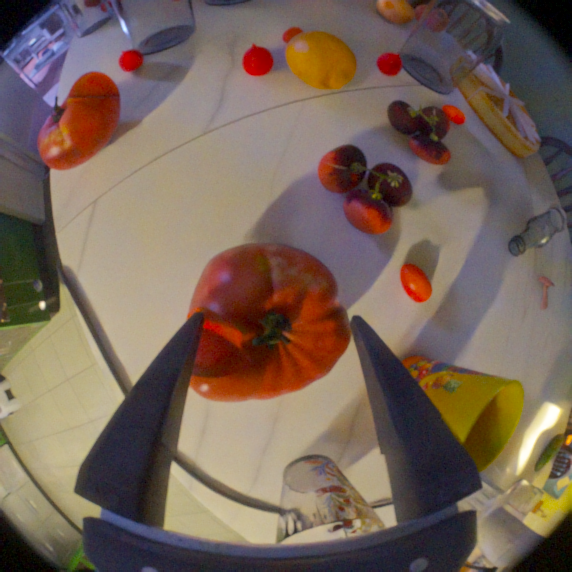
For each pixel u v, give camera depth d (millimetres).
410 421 79
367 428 218
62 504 869
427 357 225
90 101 133
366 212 181
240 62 217
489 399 97
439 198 232
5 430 839
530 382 248
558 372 264
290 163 218
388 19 240
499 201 245
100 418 1021
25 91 541
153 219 205
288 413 211
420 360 202
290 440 211
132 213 204
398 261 224
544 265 256
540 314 251
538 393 252
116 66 201
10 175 638
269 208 215
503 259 241
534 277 250
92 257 198
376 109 230
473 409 102
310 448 212
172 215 207
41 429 939
